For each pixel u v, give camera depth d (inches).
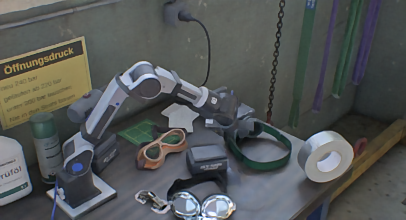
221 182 52.33
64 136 59.39
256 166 54.18
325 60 99.93
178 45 68.36
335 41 106.96
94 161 52.68
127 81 44.18
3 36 48.64
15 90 51.74
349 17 101.09
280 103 99.46
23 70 51.49
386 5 114.02
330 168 52.26
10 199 49.09
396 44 115.95
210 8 70.44
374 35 118.90
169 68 68.86
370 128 124.45
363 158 102.20
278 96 97.55
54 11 51.63
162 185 51.79
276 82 94.54
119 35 59.47
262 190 51.27
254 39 82.48
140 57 63.64
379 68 121.39
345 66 109.46
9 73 50.47
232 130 53.70
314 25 96.67
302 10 90.71
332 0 97.99
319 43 101.57
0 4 47.21
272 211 48.50
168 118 63.90
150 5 61.36
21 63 51.00
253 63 85.35
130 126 62.07
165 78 44.44
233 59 80.14
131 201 49.57
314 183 52.45
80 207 47.93
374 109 127.03
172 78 45.31
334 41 106.58
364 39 110.65
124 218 47.43
